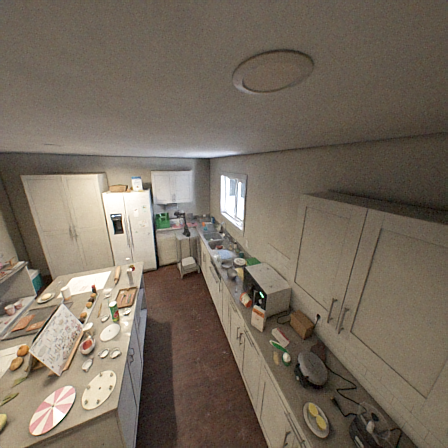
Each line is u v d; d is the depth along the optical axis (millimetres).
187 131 829
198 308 3042
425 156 831
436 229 619
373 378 1126
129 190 3522
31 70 295
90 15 183
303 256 1252
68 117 601
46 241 3224
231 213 3680
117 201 3366
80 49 238
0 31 207
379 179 1015
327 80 316
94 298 1923
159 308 3031
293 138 1000
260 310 1565
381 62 259
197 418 1726
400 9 171
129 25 196
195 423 1693
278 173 1896
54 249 3305
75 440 1076
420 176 853
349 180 1179
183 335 2560
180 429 1653
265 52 239
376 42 217
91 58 259
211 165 4440
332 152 1280
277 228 1990
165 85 345
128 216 3513
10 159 3166
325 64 266
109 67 282
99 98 419
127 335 1528
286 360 1311
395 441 959
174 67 280
